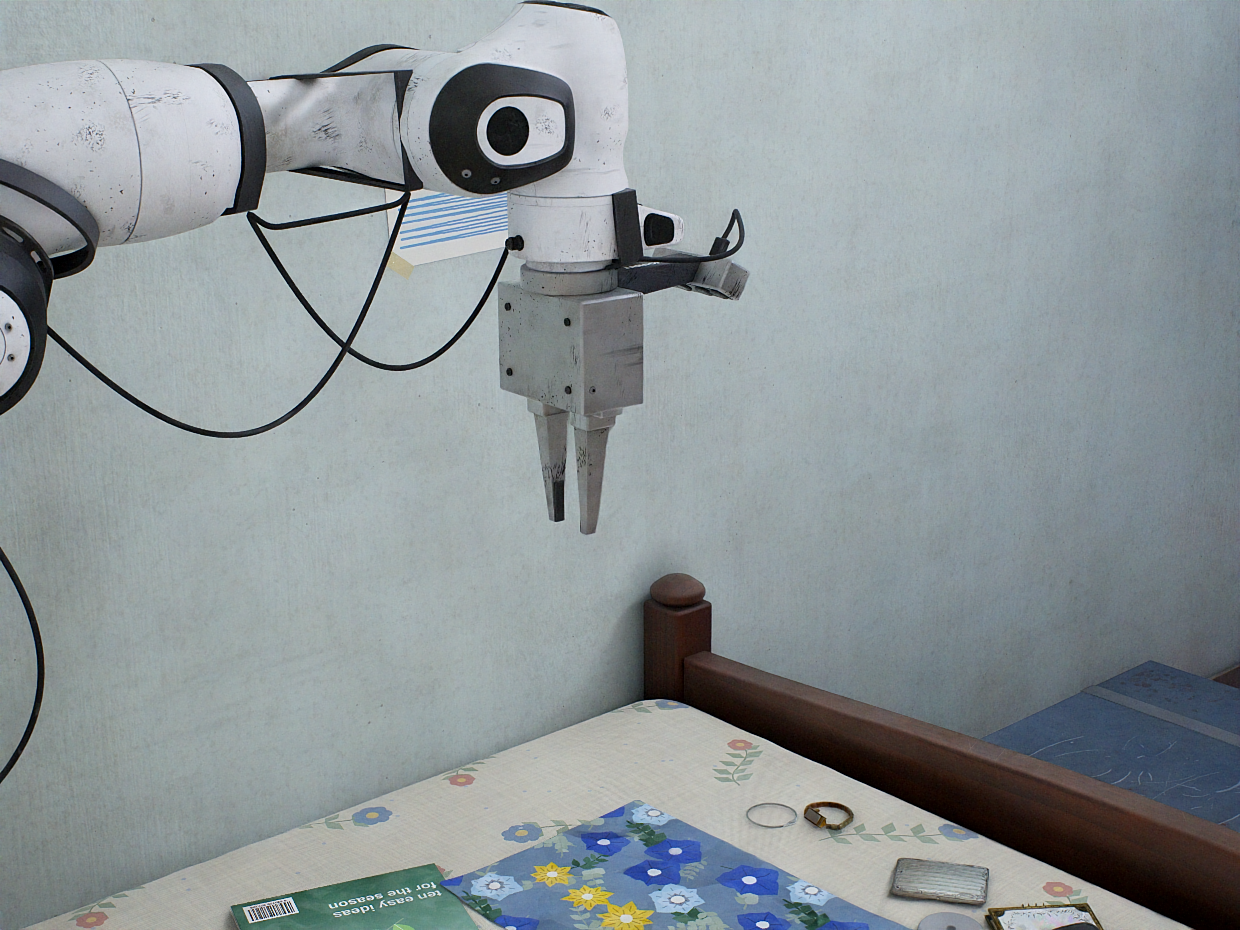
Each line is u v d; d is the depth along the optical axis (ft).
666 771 6.265
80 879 5.744
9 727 5.467
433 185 3.980
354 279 5.958
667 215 4.301
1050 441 8.893
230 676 5.962
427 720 6.575
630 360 4.239
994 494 8.669
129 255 5.403
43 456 5.355
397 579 6.345
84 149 3.303
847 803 6.026
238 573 5.898
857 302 7.692
